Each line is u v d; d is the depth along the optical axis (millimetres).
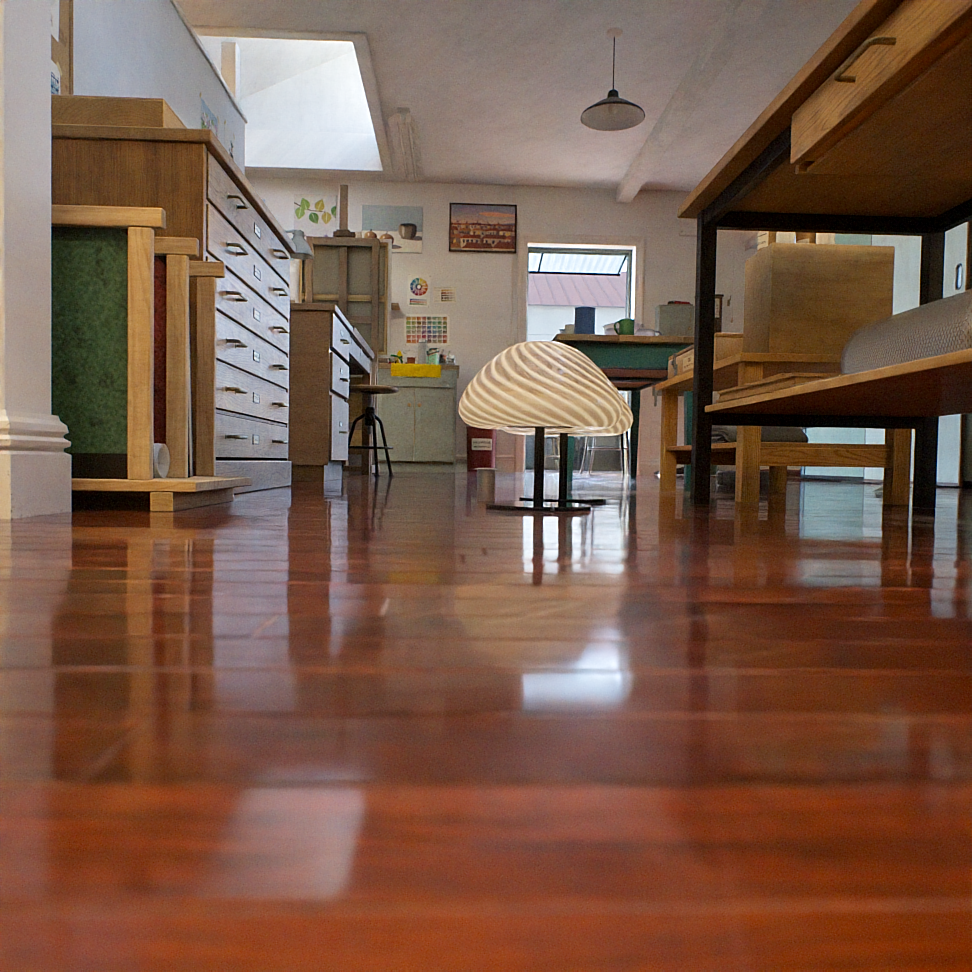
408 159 6727
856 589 659
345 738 286
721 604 576
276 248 2646
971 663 413
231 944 164
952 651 439
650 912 178
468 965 159
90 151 1874
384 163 6912
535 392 1554
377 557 818
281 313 2749
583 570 745
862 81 1187
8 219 1239
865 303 2193
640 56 5052
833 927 174
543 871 196
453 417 6797
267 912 176
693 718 316
